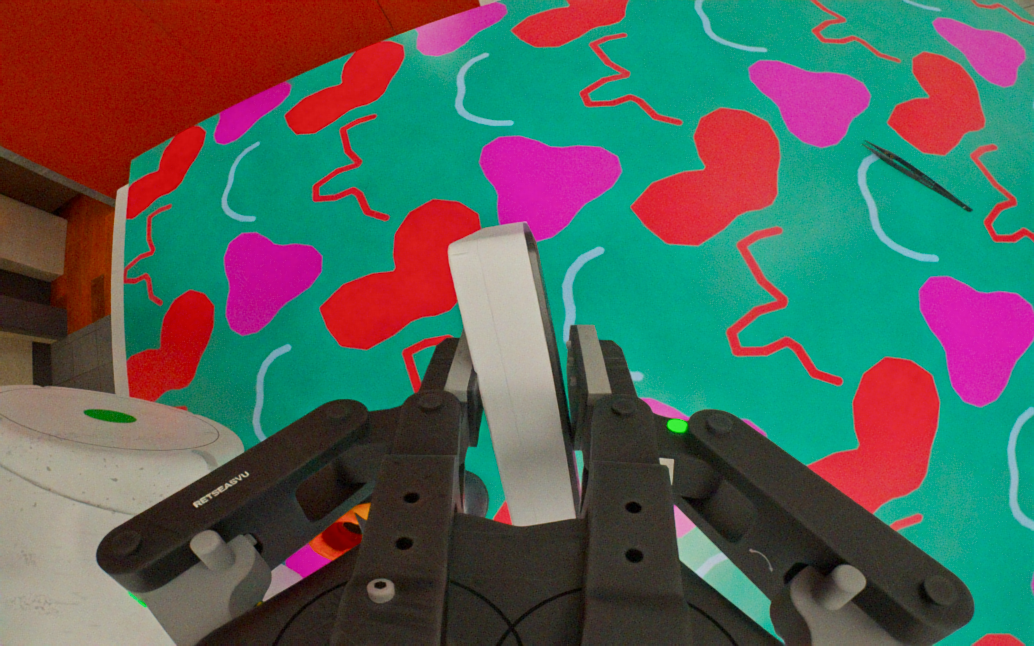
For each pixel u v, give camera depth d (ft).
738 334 1.054
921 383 0.866
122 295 1.656
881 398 0.888
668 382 1.060
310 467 0.247
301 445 0.259
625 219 1.241
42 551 0.391
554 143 1.385
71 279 6.044
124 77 1.937
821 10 1.322
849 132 1.146
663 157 1.278
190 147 1.850
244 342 1.407
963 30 1.135
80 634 0.380
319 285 1.410
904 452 0.821
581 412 0.314
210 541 0.182
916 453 0.809
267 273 1.479
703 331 1.082
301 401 1.284
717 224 1.168
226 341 1.426
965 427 0.786
